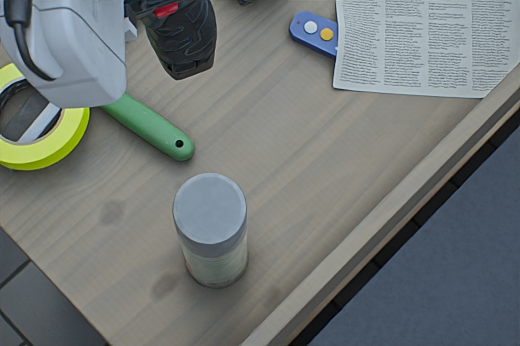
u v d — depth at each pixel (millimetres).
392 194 851
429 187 948
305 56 1021
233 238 763
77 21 395
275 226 962
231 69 1014
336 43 1013
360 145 991
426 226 1287
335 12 1038
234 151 986
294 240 958
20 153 944
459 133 871
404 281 1263
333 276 827
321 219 966
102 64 419
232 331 928
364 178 980
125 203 965
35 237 952
